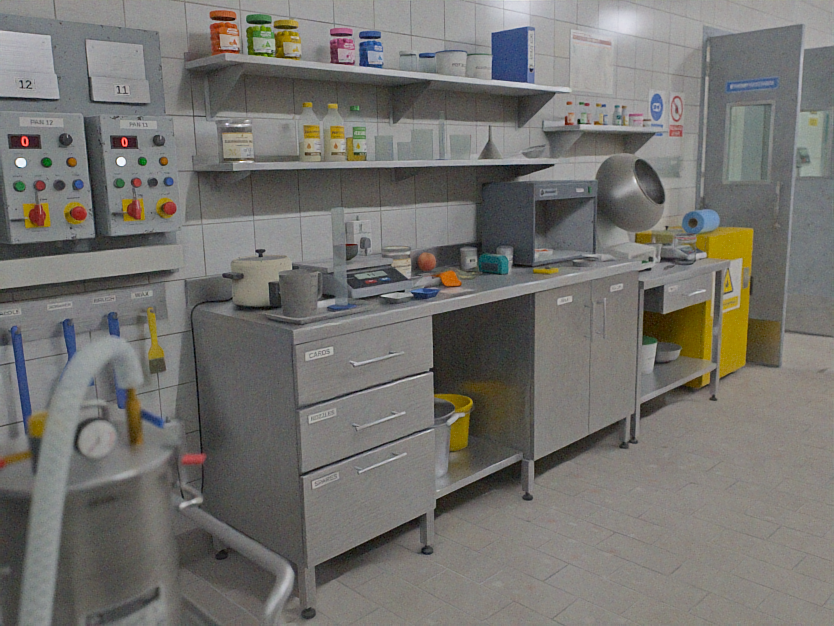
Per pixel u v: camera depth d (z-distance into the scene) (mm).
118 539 951
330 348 2168
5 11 2007
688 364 4173
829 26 6439
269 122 2624
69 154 2032
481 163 3065
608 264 3258
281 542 2290
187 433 2540
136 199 2147
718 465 3328
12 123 1925
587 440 3667
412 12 3037
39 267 2058
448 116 3255
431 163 2861
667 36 4508
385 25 2945
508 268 3033
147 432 1071
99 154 2116
